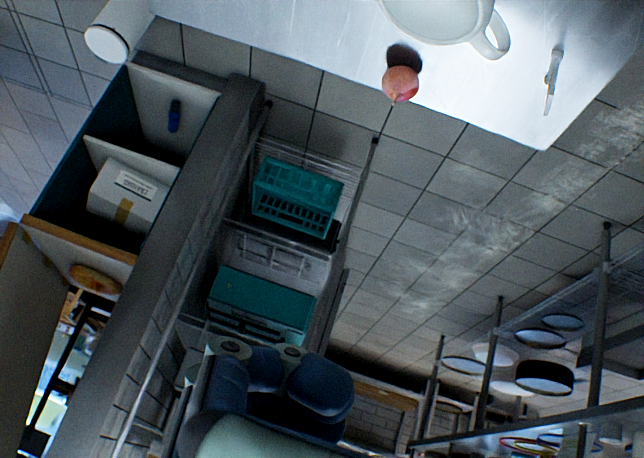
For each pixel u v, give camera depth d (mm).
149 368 1762
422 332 4294
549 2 531
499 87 657
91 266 1988
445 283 3360
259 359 131
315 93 2171
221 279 2379
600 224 2325
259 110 2374
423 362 5031
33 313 2049
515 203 2398
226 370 119
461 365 3869
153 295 1761
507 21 570
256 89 2184
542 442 2361
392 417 5845
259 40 716
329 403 129
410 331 4360
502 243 2732
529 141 724
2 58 2634
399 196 2650
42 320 2150
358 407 5838
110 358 1652
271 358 133
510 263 2886
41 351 2189
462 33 535
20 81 2786
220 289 2358
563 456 2057
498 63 625
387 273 3496
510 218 2514
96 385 1610
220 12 691
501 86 655
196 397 108
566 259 2671
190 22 724
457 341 4234
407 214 2779
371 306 4123
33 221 1802
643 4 494
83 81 2607
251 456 91
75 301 4765
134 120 2470
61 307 2343
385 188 2626
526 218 2472
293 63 2055
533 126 696
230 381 115
